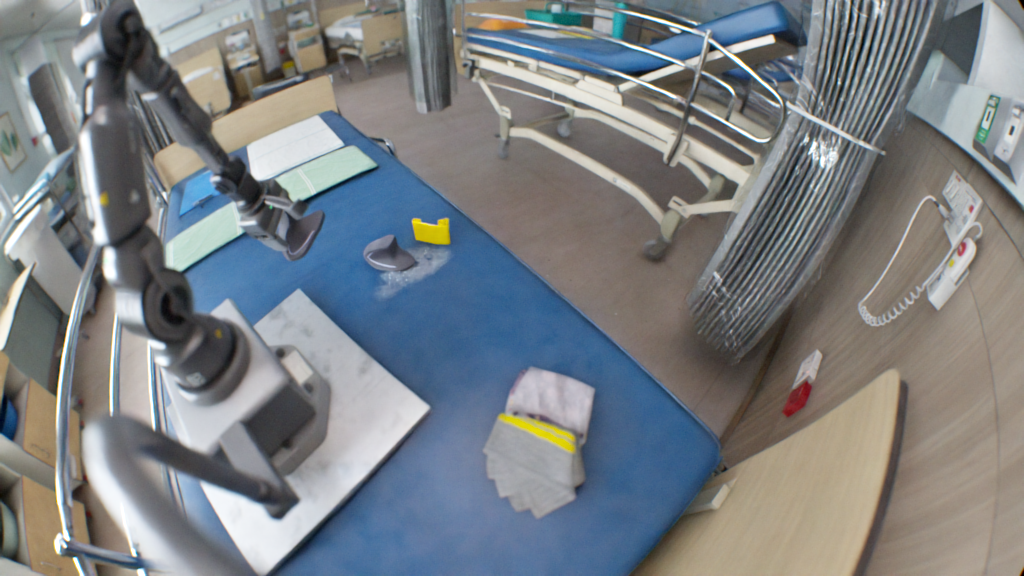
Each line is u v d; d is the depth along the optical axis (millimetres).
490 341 645
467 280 748
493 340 646
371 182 1011
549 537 423
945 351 182
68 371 294
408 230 852
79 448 873
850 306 682
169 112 272
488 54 2167
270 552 369
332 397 550
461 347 638
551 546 413
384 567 392
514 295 720
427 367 611
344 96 3729
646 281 1709
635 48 1117
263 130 1397
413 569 393
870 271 630
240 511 404
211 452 317
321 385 521
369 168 1043
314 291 728
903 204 511
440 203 929
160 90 239
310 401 497
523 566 395
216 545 67
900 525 120
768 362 1272
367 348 637
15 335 811
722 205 1286
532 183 2280
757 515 318
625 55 1225
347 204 939
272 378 382
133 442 114
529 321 674
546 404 525
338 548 405
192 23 3158
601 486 470
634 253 1843
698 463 477
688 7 7033
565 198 2169
